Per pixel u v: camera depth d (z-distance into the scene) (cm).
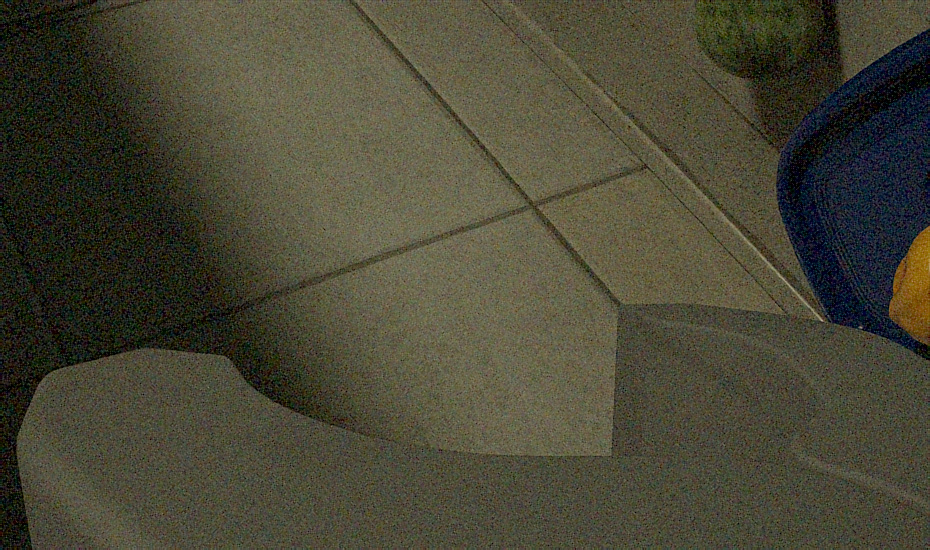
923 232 31.3
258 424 9.9
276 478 8.7
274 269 42.2
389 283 42.6
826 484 8.4
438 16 55.3
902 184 34.4
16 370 37.2
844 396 10.2
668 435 14.2
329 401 38.4
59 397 11.8
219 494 8.4
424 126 49.2
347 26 53.6
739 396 12.6
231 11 53.3
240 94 49.0
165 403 10.7
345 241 43.7
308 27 53.2
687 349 13.6
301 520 8.0
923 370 10.8
